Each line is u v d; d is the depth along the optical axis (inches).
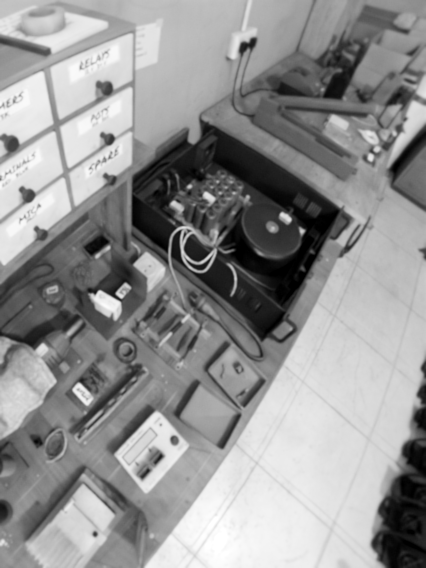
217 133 40.85
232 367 29.79
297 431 54.25
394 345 62.81
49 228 18.93
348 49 61.43
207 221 35.03
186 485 24.56
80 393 28.26
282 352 30.68
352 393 57.57
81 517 21.37
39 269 35.16
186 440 26.50
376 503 46.90
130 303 33.13
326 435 53.58
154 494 24.19
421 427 52.41
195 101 44.03
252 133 44.82
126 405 27.82
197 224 36.78
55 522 21.37
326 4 54.51
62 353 27.22
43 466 25.06
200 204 34.88
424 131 86.19
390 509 45.56
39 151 14.59
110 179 19.48
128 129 19.28
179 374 29.30
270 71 57.20
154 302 33.38
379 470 49.68
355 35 71.62
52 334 27.46
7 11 17.37
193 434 26.76
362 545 43.83
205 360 30.27
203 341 30.92
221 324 31.73
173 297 31.82
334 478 49.46
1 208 14.79
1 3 16.76
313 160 42.37
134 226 38.10
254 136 44.44
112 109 16.82
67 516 21.65
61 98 13.65
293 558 43.23
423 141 80.78
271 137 44.60
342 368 60.39
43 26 12.17
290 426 54.78
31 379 25.24
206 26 34.56
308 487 48.96
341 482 49.02
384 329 64.91
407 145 92.24
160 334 31.23
